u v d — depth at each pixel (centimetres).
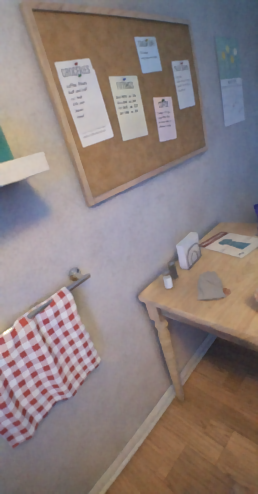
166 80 102.3
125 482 108.3
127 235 100.0
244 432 112.5
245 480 96.3
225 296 88.5
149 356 120.7
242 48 147.9
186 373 146.2
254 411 119.2
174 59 104.2
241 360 145.7
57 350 74.2
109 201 91.4
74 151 76.5
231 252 115.0
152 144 101.3
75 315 76.0
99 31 77.9
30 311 69.6
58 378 72.8
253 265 101.8
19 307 73.0
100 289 93.7
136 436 119.9
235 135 154.2
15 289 71.5
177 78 106.8
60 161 76.2
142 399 121.1
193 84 115.4
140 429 121.9
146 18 89.7
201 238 141.0
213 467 104.0
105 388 102.3
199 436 116.6
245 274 98.0
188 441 116.1
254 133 173.9
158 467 110.1
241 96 152.4
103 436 105.1
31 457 81.8
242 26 145.4
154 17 92.3
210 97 129.4
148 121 98.1
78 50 73.9
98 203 88.1
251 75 160.3
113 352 102.9
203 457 108.5
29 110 68.0
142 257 108.1
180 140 113.8
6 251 68.5
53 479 89.3
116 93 85.5
